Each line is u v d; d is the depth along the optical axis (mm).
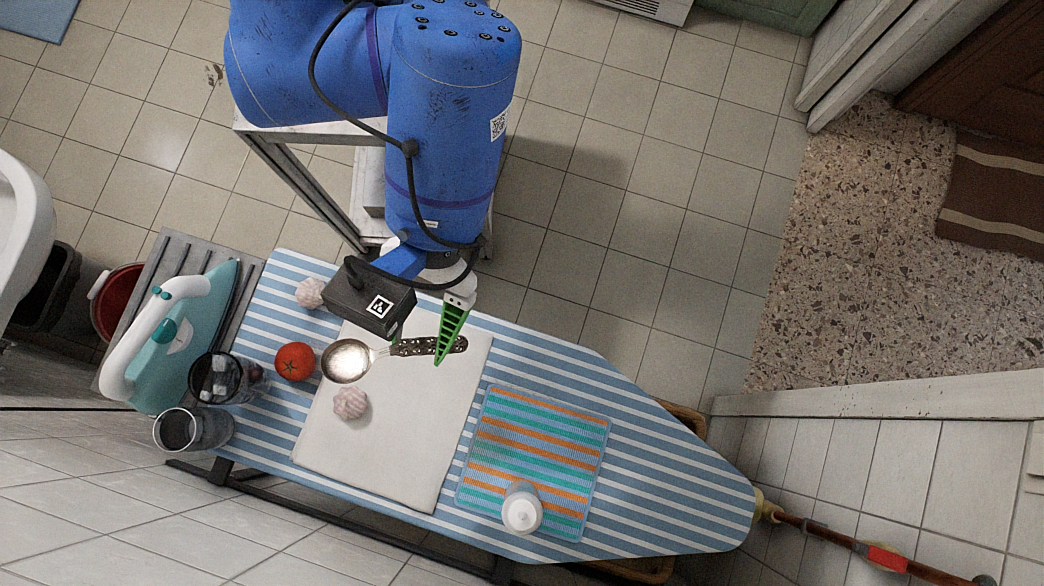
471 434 1034
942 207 2008
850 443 1081
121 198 2039
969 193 2012
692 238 2000
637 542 1002
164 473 1024
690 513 1009
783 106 2079
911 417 927
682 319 1953
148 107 2097
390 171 541
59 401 1286
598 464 1021
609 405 1041
